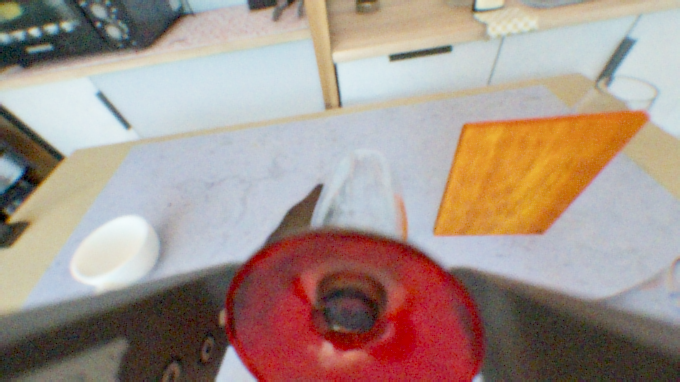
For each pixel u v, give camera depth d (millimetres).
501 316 64
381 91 712
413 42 608
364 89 706
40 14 882
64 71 806
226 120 978
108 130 989
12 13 727
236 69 838
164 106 924
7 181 881
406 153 526
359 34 668
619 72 701
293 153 575
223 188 534
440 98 636
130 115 945
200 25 914
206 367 72
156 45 835
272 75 858
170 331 58
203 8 1040
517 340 58
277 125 653
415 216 428
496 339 66
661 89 745
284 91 902
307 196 458
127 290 54
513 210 338
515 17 591
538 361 51
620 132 240
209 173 570
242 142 627
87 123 962
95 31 752
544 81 622
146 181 582
